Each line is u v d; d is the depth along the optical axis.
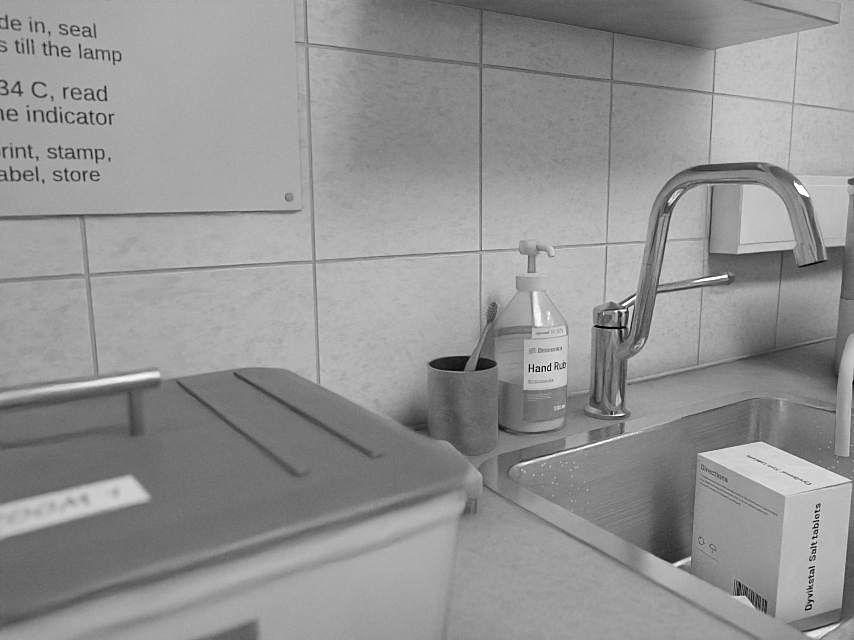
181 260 0.598
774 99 1.025
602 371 0.780
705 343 1.016
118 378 0.353
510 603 0.428
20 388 0.330
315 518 0.282
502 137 0.765
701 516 0.752
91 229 0.557
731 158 0.989
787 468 0.704
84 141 0.542
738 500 0.698
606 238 0.876
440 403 0.674
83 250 0.557
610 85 0.842
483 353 0.794
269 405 0.419
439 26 0.703
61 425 0.384
